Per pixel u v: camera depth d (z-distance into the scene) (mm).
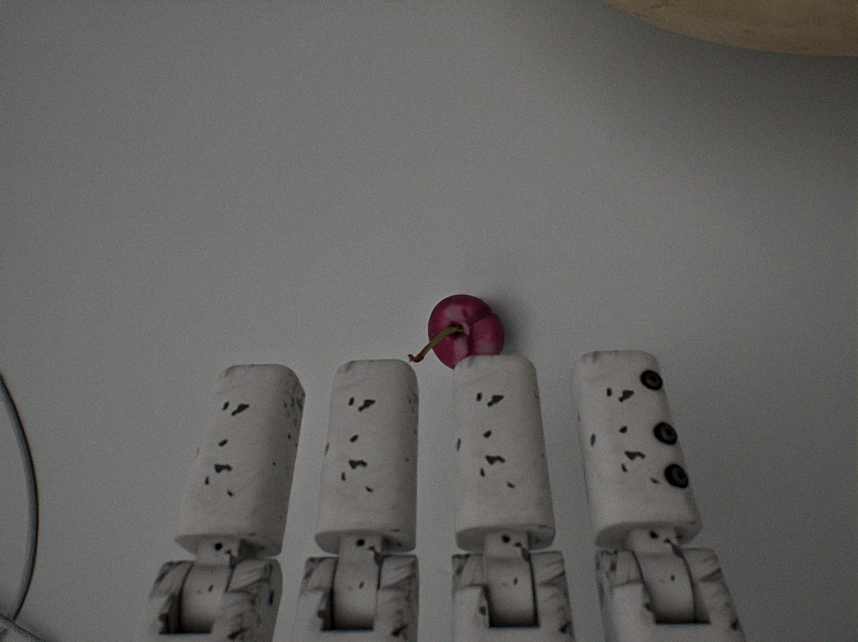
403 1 227
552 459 203
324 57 237
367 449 89
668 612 75
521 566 79
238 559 83
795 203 183
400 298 223
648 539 81
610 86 202
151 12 267
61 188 280
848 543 175
